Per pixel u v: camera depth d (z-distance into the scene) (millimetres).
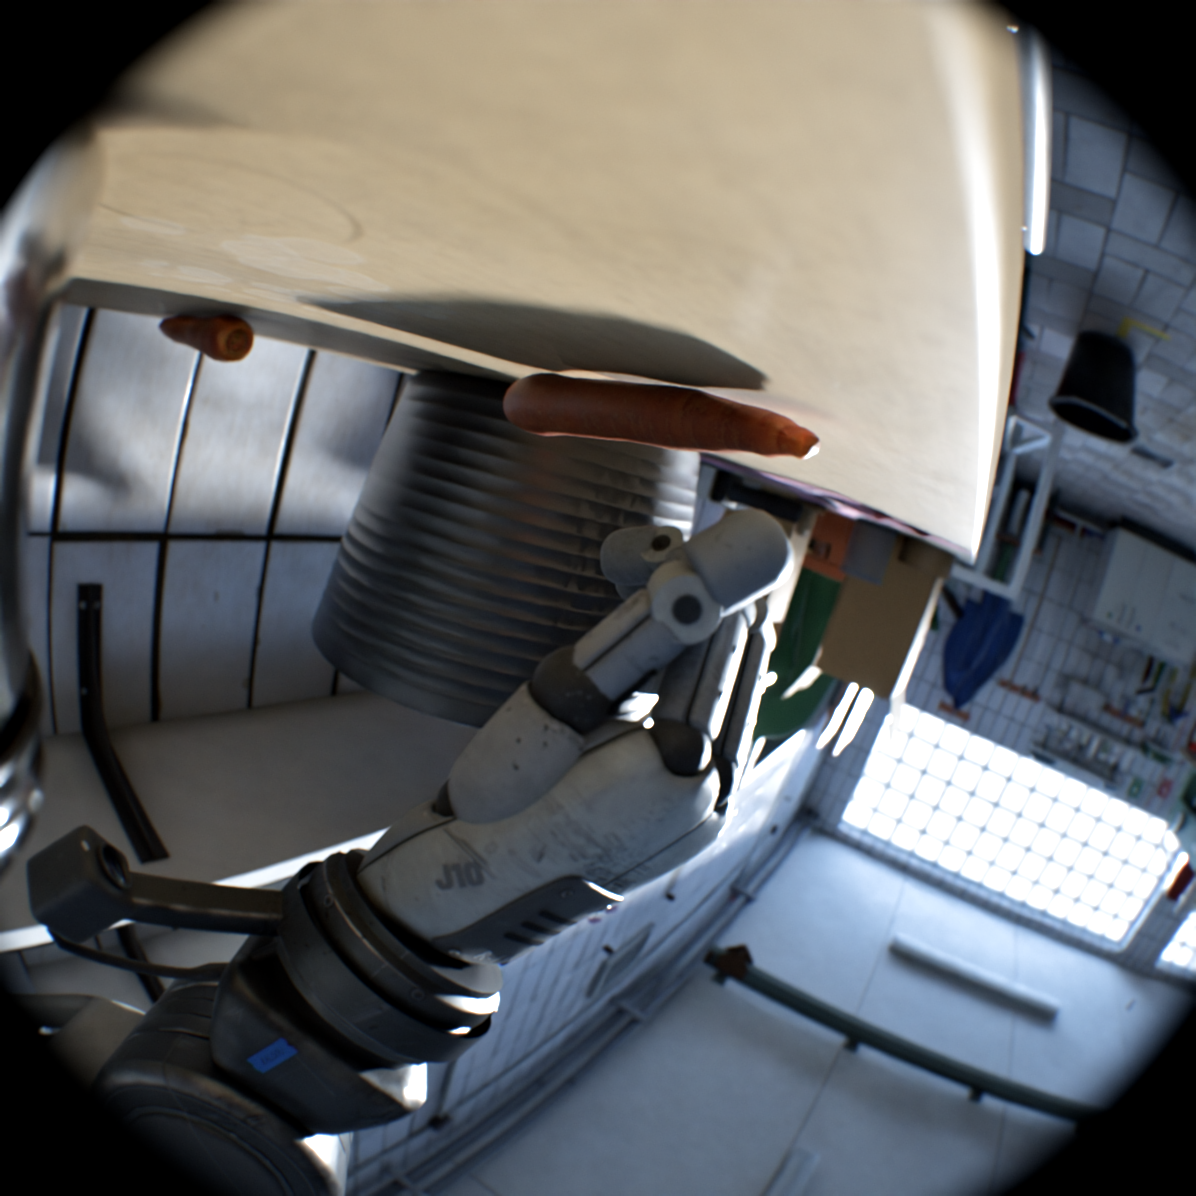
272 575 630
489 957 135
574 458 417
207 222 90
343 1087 109
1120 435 1504
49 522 395
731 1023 2822
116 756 463
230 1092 98
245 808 491
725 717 144
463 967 138
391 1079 119
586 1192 1653
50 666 430
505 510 414
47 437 368
